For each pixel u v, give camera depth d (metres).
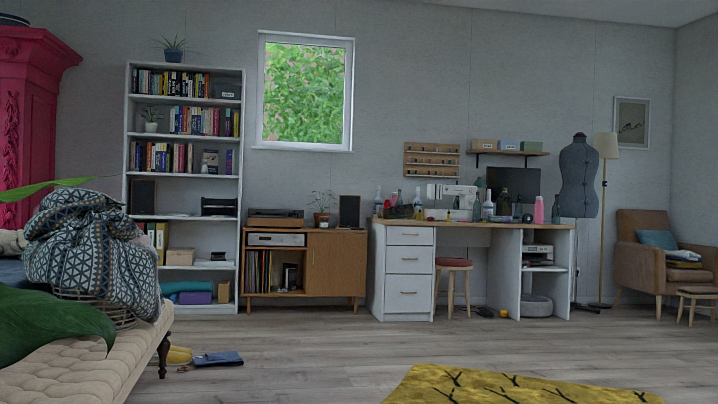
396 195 4.650
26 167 3.743
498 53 4.954
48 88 4.052
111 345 0.506
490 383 2.811
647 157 5.244
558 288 4.554
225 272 4.518
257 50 4.565
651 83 5.241
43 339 0.498
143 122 4.386
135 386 2.639
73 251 1.821
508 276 4.511
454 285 4.537
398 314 4.190
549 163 5.060
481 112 4.932
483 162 4.942
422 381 2.804
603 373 3.078
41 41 3.598
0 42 3.554
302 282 4.547
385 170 4.778
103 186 4.361
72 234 1.895
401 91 4.795
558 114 5.070
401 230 4.152
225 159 4.506
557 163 5.074
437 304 4.868
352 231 4.309
